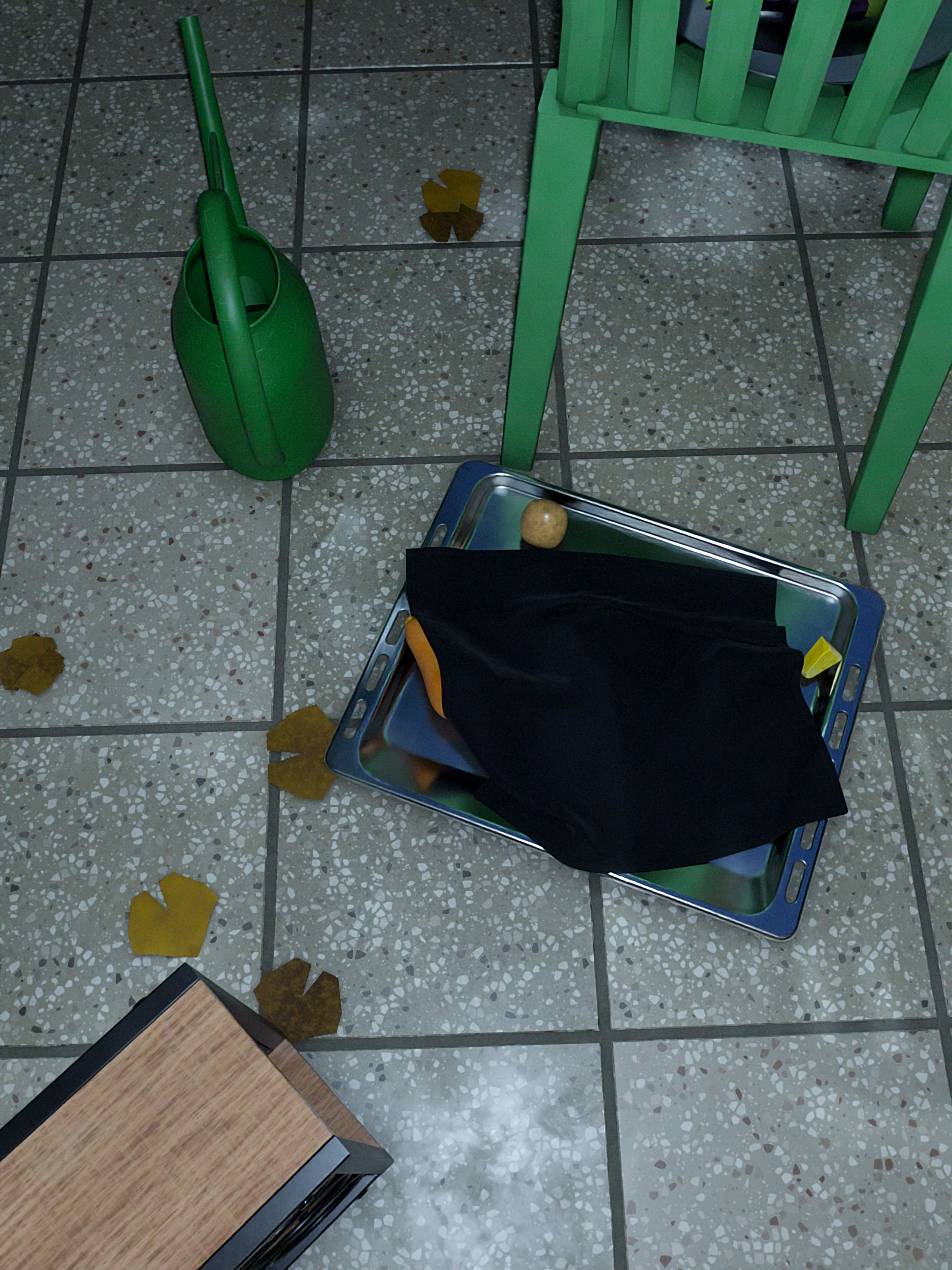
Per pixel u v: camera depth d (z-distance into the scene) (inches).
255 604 48.05
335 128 58.84
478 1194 39.12
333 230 56.11
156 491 50.31
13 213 56.78
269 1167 26.31
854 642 46.39
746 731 45.39
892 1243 38.36
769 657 45.32
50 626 47.71
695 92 36.40
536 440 48.96
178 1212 25.94
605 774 44.94
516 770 44.44
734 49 32.62
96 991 41.84
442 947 42.40
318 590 48.33
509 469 50.58
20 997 41.77
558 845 43.16
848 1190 39.02
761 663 45.22
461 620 47.40
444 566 47.95
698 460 50.70
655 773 44.94
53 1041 41.15
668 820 44.19
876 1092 40.27
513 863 43.63
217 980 41.98
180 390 52.44
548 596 47.57
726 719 45.18
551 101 36.73
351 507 49.91
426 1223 38.77
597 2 32.03
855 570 48.49
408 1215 38.87
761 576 48.33
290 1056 39.77
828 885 43.21
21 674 46.80
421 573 47.65
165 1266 25.50
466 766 45.15
